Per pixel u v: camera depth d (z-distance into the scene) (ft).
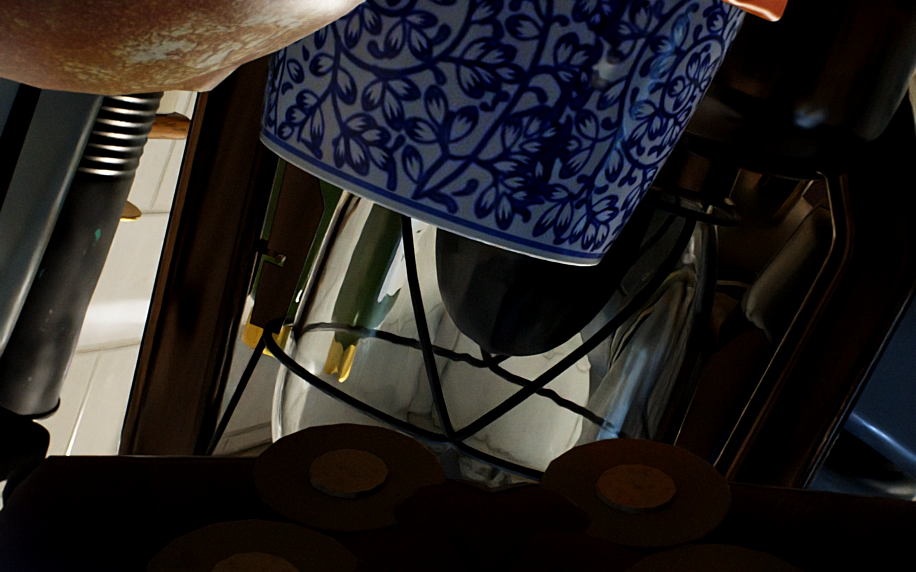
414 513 0.741
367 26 1.267
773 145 1.714
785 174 1.776
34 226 1.691
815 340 1.881
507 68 1.251
